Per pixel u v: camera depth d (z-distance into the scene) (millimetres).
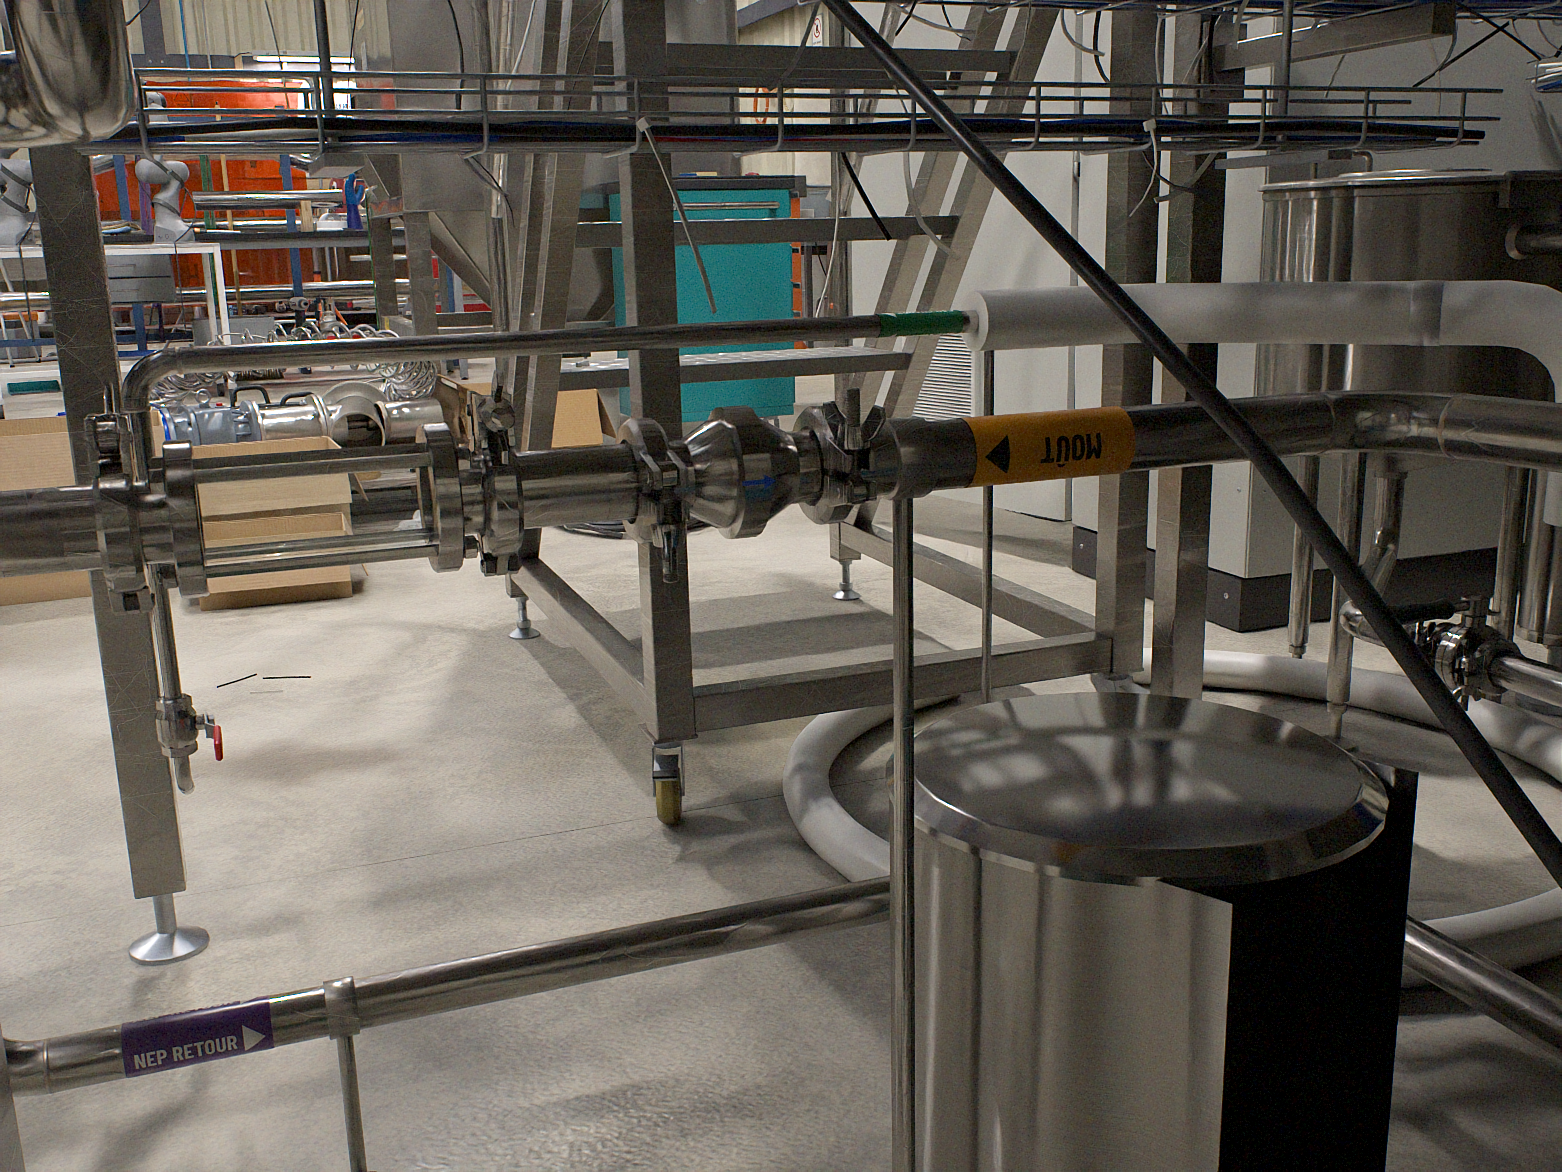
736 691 1819
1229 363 2560
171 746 1395
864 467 728
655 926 1171
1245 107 2449
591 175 4649
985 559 1691
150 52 11908
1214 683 2295
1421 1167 1130
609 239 2124
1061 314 1625
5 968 1502
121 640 1433
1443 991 1386
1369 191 1840
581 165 1999
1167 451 821
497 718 2253
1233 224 2510
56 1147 1199
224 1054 1052
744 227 2193
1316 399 861
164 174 6790
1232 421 658
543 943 1147
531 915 1590
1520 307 1496
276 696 2391
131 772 1463
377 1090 1268
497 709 2296
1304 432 852
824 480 745
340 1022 1073
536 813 1874
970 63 2081
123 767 1459
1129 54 1829
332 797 1946
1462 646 1562
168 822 1486
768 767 2016
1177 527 1867
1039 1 1421
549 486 696
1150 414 819
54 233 1337
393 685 2435
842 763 2024
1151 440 815
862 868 1595
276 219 8325
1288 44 1169
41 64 505
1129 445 809
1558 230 1764
